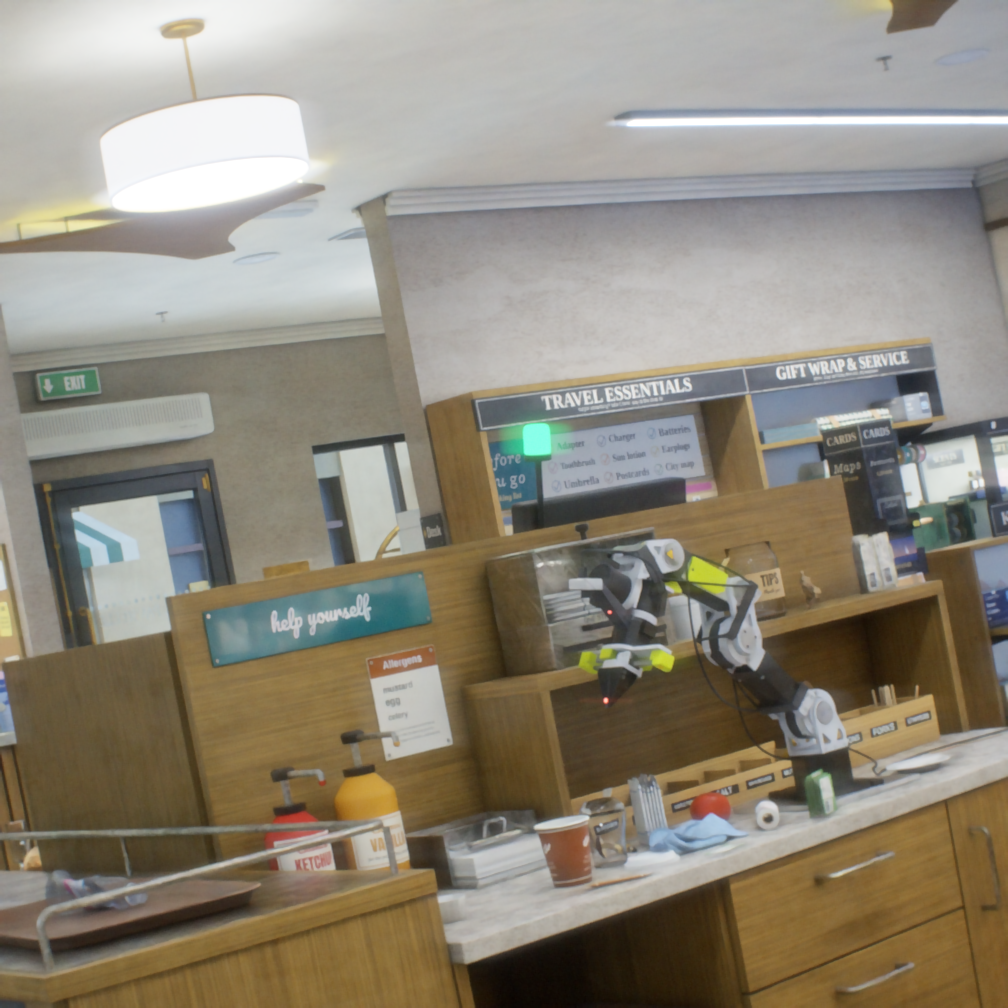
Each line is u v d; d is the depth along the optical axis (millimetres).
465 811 3506
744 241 9857
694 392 9080
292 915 2660
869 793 3400
